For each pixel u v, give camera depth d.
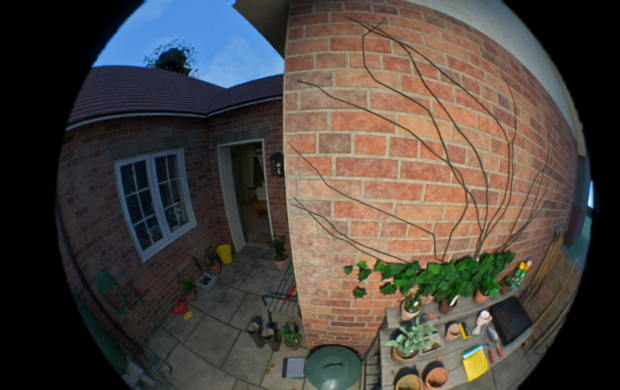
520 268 0.477
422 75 0.398
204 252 2.167
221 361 0.896
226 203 2.503
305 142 0.542
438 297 0.631
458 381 0.252
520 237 0.497
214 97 2.413
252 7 0.283
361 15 0.335
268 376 0.877
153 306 0.969
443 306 0.608
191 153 1.837
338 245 0.655
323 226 0.638
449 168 0.492
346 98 0.475
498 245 0.546
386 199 0.571
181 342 0.897
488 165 0.448
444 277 0.614
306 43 0.414
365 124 0.497
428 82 0.404
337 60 0.430
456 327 0.571
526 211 0.444
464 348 0.441
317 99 0.488
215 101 2.126
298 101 0.501
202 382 0.551
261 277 2.276
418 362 0.486
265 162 2.161
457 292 0.575
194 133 1.818
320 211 0.619
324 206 0.611
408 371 0.452
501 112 0.350
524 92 0.236
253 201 5.792
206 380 0.599
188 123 1.654
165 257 1.386
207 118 2.013
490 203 0.493
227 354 1.006
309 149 0.549
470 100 0.383
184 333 1.034
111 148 0.552
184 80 1.983
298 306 1.244
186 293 1.510
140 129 0.901
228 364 0.891
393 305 0.748
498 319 0.476
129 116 0.681
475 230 0.547
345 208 0.601
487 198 0.481
